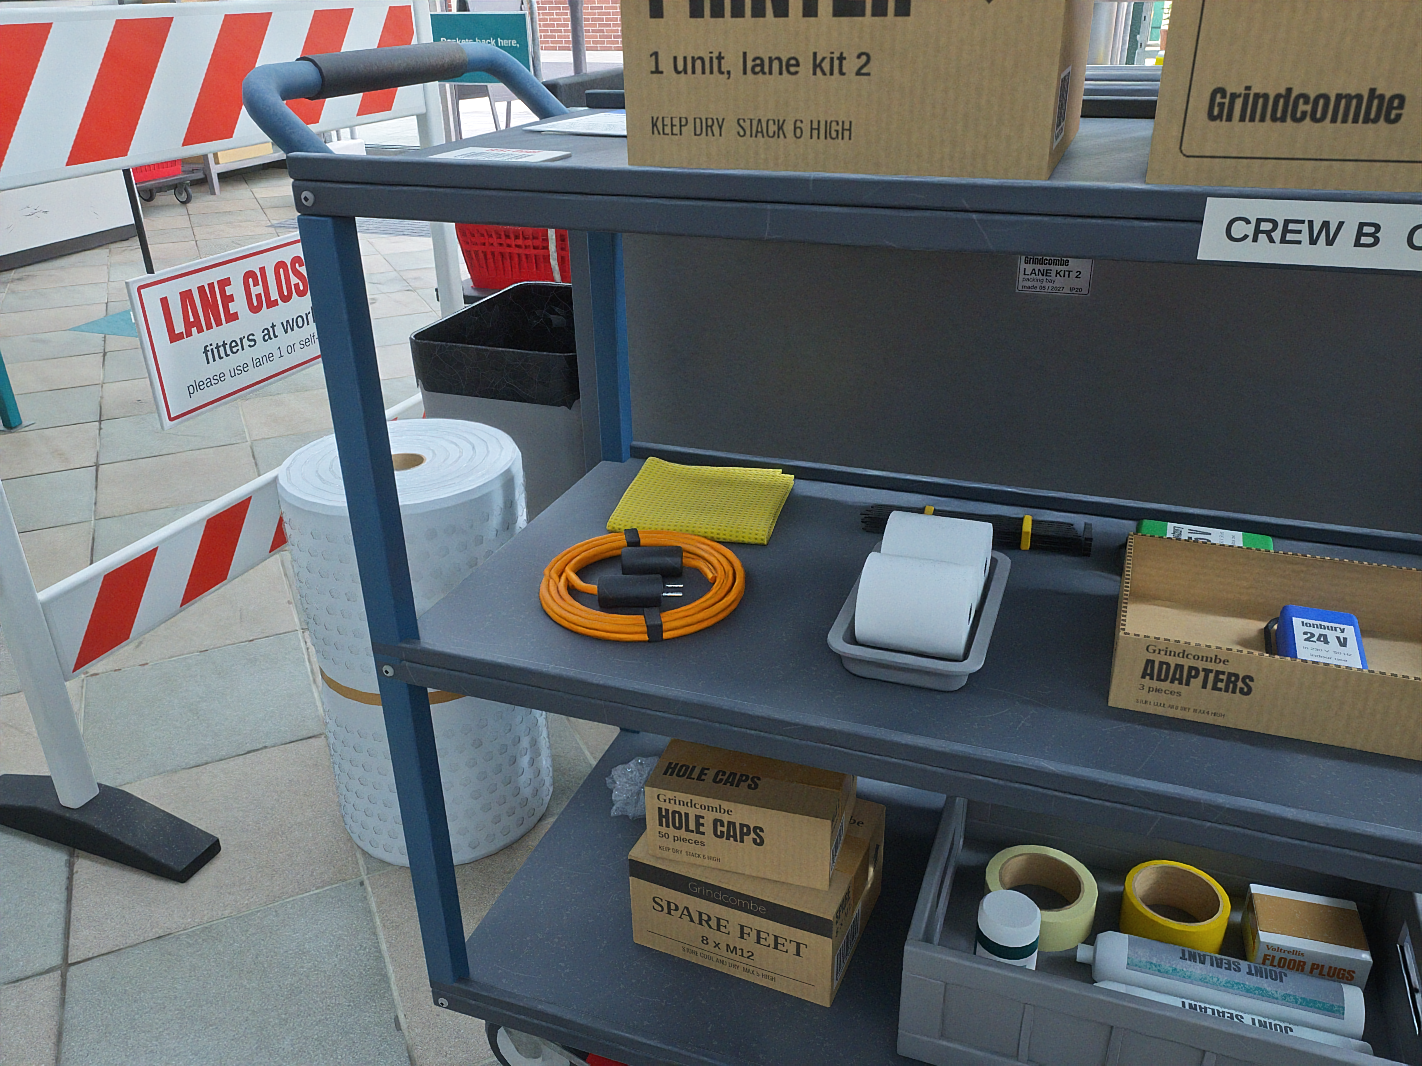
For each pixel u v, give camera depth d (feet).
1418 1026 3.017
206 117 4.951
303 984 4.220
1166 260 1.914
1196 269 3.510
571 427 5.227
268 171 22.129
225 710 5.811
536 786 4.918
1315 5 1.969
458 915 3.397
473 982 3.431
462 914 4.516
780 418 4.201
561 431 5.241
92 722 5.739
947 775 2.498
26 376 10.815
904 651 2.904
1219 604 3.063
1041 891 3.753
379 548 2.793
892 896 3.789
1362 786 2.422
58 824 4.859
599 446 4.561
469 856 4.749
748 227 2.135
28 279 14.351
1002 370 3.845
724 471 3.904
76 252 15.747
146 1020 4.091
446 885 3.305
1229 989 3.226
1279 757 2.514
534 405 5.227
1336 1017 3.143
